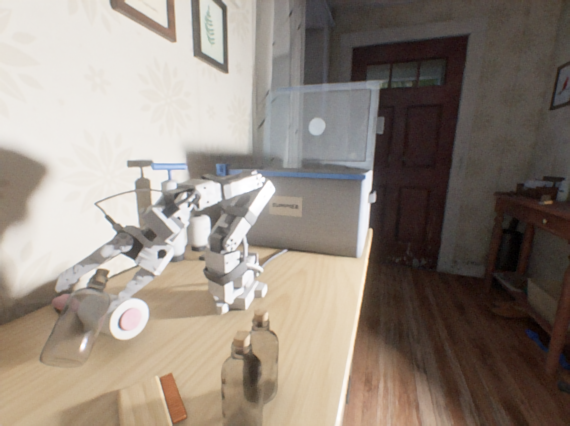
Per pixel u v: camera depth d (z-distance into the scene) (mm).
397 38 2348
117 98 592
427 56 2316
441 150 2411
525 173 2245
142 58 643
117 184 609
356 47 2486
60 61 485
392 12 2340
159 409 275
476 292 2192
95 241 573
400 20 2331
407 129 2479
